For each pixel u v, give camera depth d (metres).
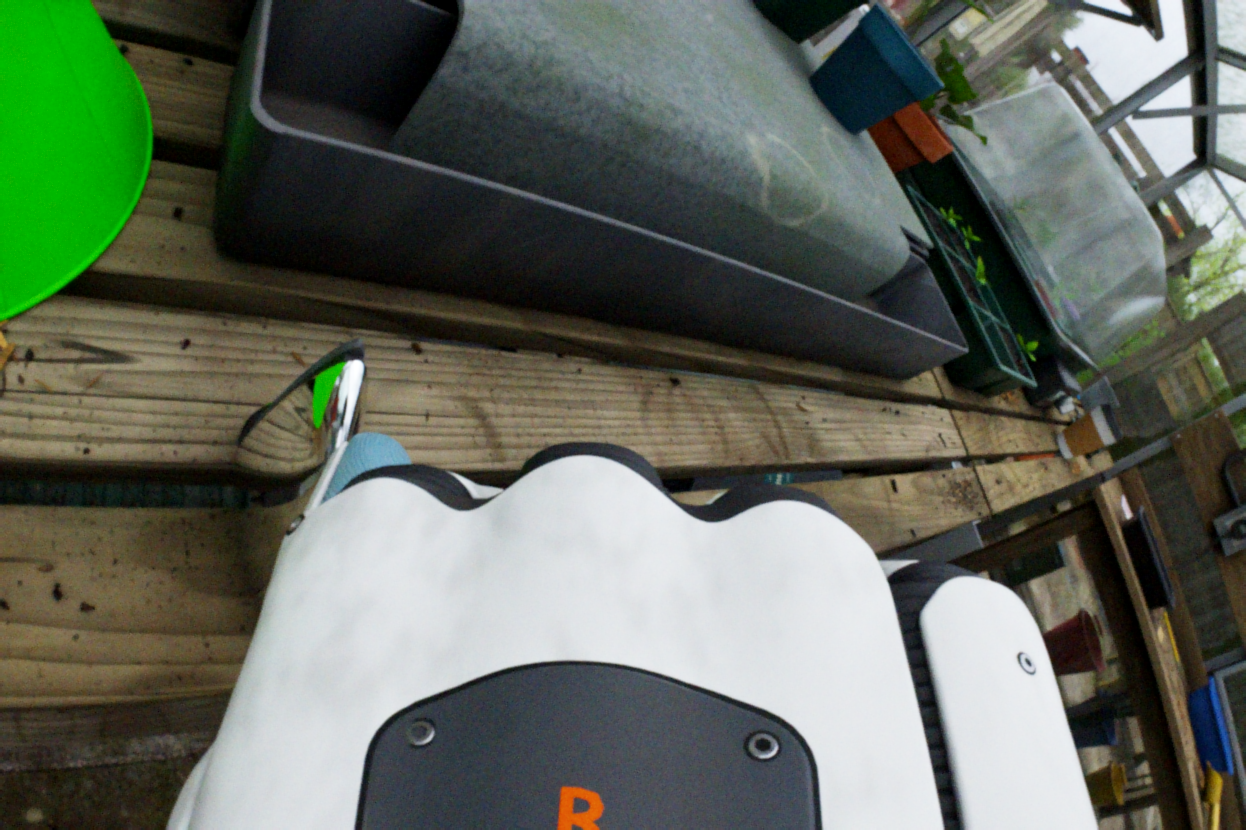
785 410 0.375
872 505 0.397
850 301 0.505
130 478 0.148
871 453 0.429
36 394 0.129
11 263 0.124
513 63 0.229
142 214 0.169
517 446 0.234
